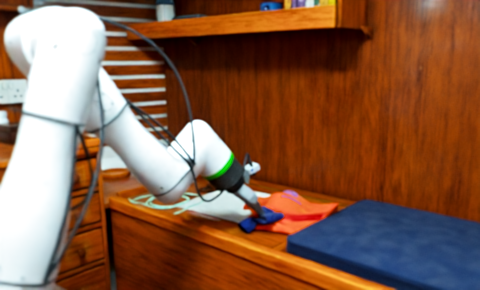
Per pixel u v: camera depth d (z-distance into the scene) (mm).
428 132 1393
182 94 2130
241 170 1238
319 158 1675
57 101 718
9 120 1779
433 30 1336
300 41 1649
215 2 1896
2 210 708
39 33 739
